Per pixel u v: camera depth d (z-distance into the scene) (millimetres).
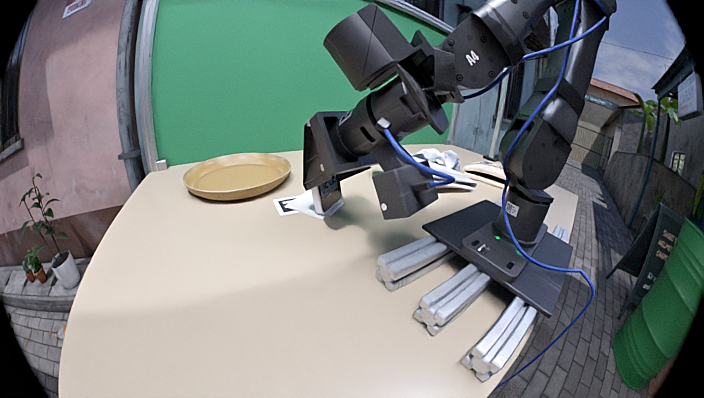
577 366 442
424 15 686
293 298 191
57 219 475
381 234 305
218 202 343
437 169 463
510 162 204
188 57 408
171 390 77
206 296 171
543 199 186
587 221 1909
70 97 396
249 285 197
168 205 310
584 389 298
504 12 124
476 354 118
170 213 289
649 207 1256
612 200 2974
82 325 70
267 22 477
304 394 108
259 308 174
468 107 2089
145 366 83
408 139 929
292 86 599
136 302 133
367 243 283
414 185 201
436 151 511
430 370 128
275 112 606
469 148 2390
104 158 664
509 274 168
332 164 230
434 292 172
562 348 585
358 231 308
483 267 194
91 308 93
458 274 193
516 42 134
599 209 2346
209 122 514
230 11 409
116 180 746
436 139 1031
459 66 162
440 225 267
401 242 290
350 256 257
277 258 241
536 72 3084
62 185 485
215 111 511
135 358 83
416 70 184
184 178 362
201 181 402
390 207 206
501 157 225
